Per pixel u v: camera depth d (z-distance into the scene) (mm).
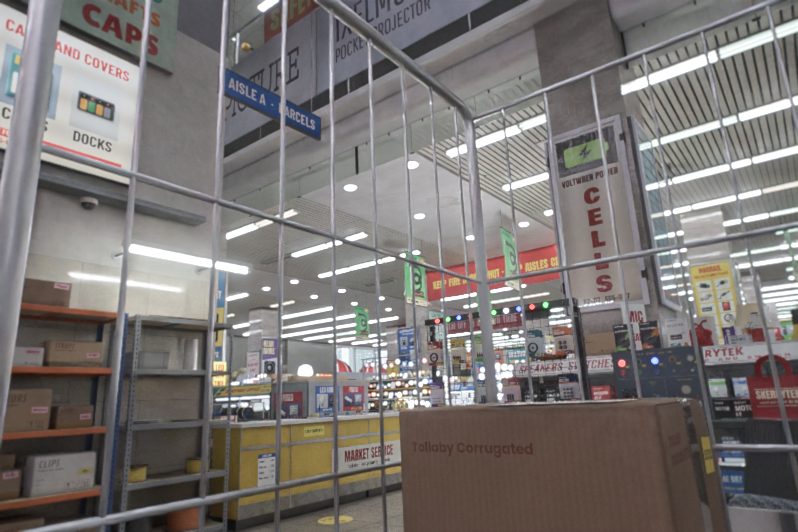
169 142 5532
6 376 382
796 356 3565
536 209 11086
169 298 5211
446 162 8701
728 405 2557
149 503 4704
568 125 5502
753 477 1917
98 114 4931
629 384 2836
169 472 4820
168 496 4847
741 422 2449
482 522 559
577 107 5474
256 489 539
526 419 547
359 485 6110
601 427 501
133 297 4933
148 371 4422
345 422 6124
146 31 534
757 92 7016
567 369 4526
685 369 2684
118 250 4904
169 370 4567
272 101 4166
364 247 752
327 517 5261
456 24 6303
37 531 386
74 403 4382
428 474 607
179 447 5013
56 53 4733
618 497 482
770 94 7134
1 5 4450
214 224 558
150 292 5070
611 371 4269
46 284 3977
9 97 4369
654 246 4823
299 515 5416
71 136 4702
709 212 11427
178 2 5866
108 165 476
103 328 4622
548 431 531
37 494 3719
